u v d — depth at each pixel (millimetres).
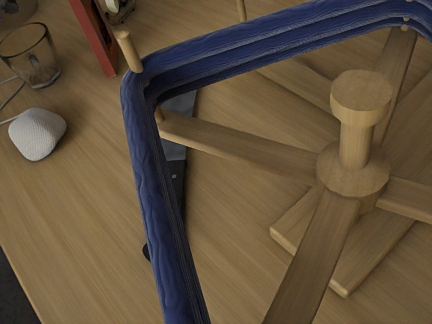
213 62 388
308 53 578
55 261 444
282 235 392
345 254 367
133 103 337
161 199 274
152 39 676
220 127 397
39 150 539
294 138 488
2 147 584
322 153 333
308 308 263
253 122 516
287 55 409
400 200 311
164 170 317
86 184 506
